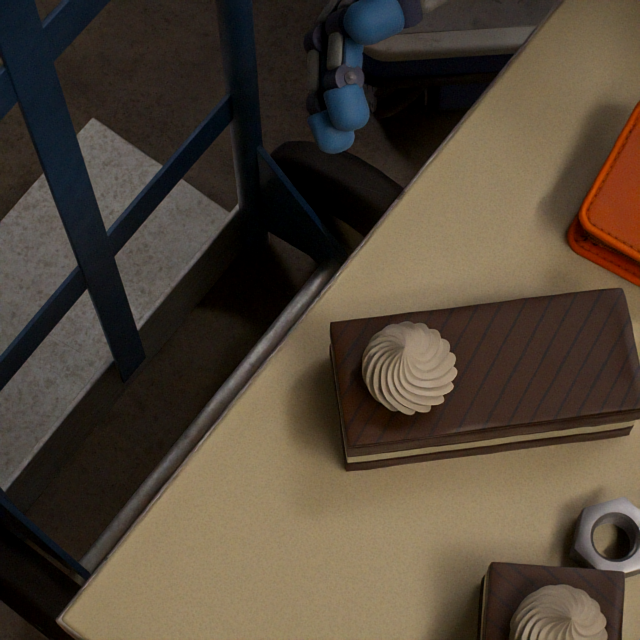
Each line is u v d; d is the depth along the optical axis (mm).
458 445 653
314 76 630
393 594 657
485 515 666
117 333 1308
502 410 636
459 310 649
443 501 668
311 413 679
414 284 696
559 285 696
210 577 659
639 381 639
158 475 1325
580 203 707
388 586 657
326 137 631
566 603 591
